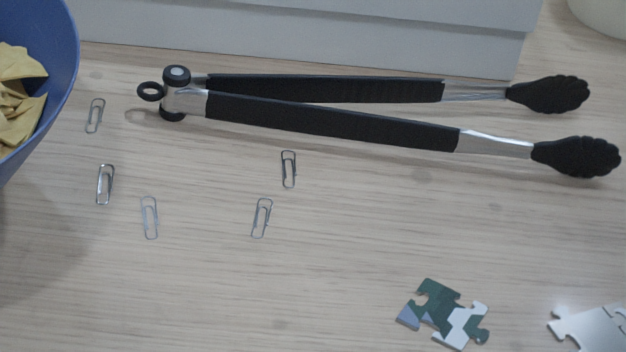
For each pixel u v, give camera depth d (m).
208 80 0.633
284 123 0.626
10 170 0.473
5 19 0.590
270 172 0.608
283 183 0.600
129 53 0.682
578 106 0.688
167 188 0.586
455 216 0.598
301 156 0.622
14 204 0.560
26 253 0.533
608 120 0.692
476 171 0.632
